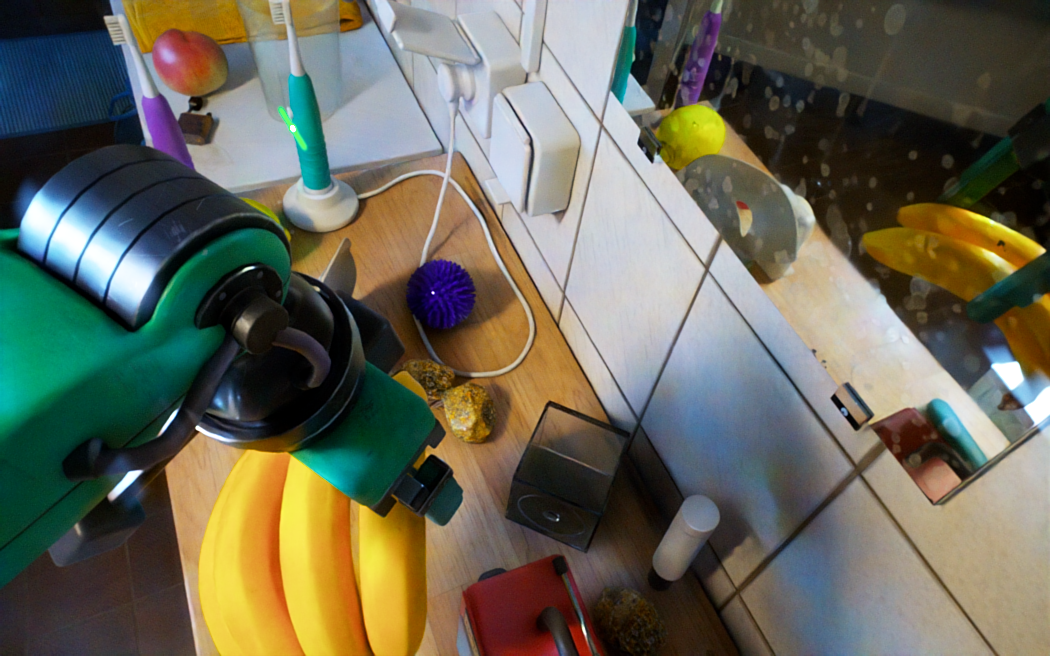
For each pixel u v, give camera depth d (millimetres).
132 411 188
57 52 2181
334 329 290
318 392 280
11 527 174
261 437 269
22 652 1274
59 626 1300
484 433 667
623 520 653
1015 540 338
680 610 613
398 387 307
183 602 1343
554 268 746
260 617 383
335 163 943
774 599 534
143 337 188
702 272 506
